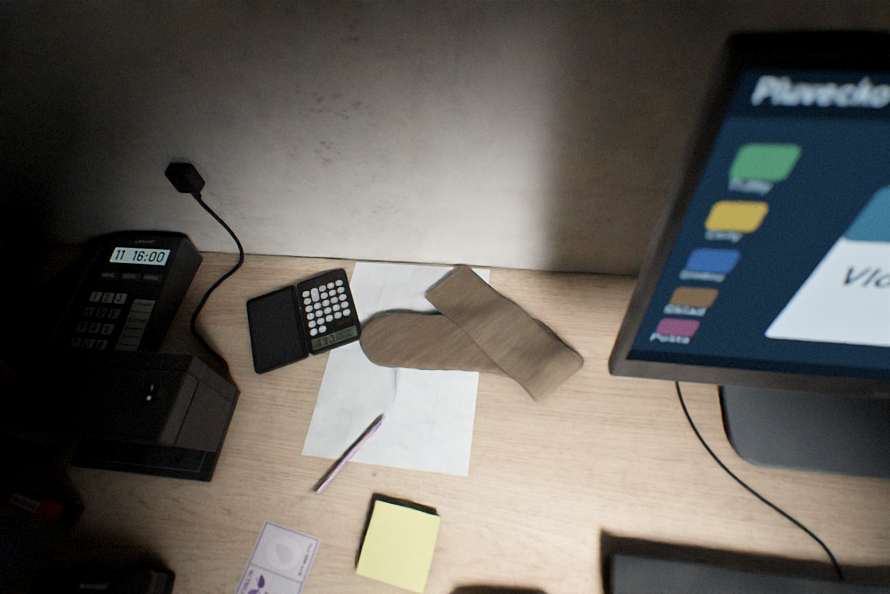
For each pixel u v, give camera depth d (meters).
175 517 0.565
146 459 0.591
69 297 0.698
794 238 0.313
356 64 0.458
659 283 0.369
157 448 0.597
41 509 0.529
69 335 0.692
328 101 0.500
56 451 0.627
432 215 0.635
